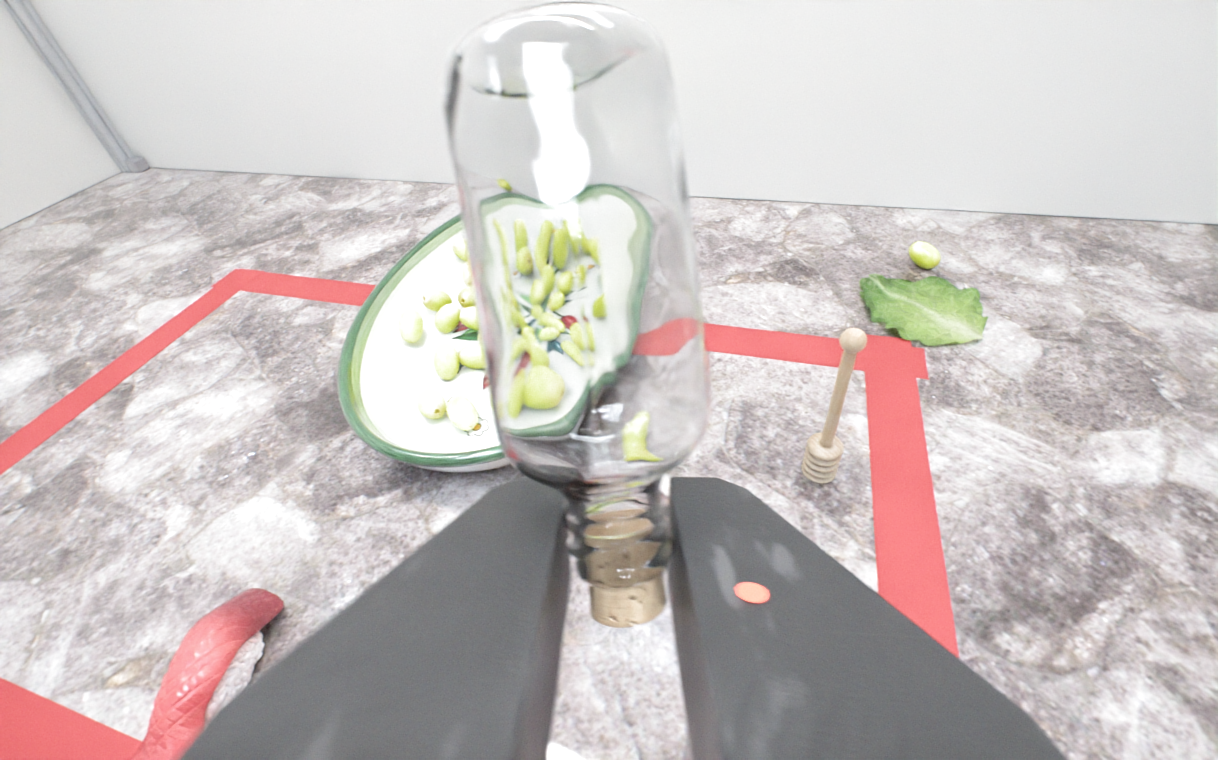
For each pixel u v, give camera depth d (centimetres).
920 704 6.1
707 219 57.9
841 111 51.9
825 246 52.3
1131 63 43.7
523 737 6.1
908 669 6.6
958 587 28.2
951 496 32.0
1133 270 45.7
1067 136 48.2
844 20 47.2
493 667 6.6
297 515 34.9
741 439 36.3
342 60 63.0
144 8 65.8
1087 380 37.5
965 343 41.1
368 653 6.8
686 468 35.0
